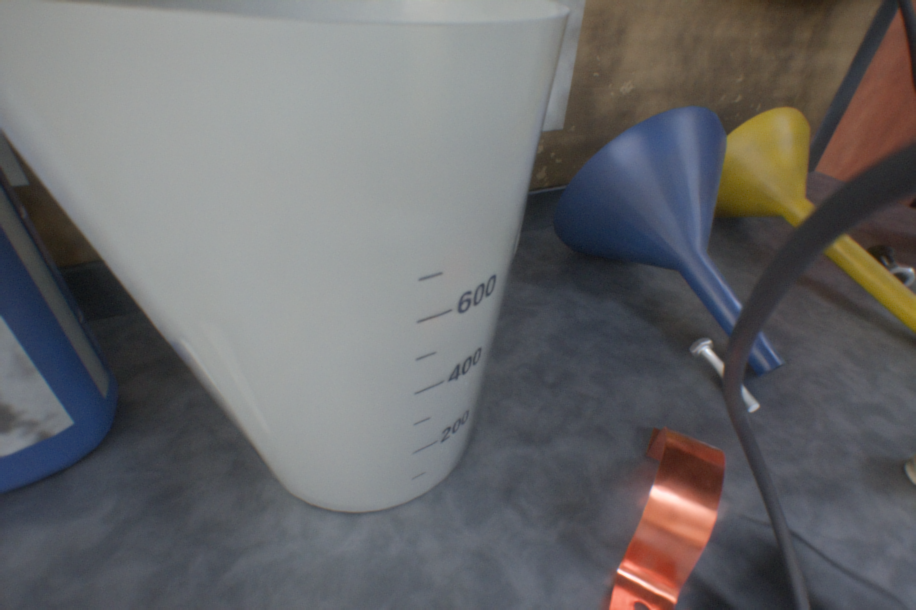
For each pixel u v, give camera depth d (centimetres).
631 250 27.4
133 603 14.3
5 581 14.5
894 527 18.1
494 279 12.7
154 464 17.9
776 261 6.5
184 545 15.7
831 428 21.8
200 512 16.6
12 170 19.4
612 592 15.5
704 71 34.8
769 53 37.0
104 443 18.5
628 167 24.7
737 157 33.2
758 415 22.1
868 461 20.5
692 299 29.3
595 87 30.9
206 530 16.1
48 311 15.5
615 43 29.8
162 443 18.7
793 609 14.2
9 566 14.8
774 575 16.3
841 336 27.4
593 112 32.0
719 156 26.4
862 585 16.3
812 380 24.3
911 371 25.4
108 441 18.6
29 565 14.9
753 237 36.7
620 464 19.4
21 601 14.1
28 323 14.7
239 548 15.7
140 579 14.8
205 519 16.4
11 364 14.5
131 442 18.6
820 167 57.6
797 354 25.8
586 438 20.3
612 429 20.8
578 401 22.0
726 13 32.7
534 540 16.7
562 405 21.7
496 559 16.1
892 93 55.8
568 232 28.7
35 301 14.9
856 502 18.8
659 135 24.3
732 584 16.0
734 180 33.9
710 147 25.5
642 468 19.3
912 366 25.7
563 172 33.8
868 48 42.6
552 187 34.0
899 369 25.5
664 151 24.5
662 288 30.1
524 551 16.3
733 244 35.5
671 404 22.3
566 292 28.9
